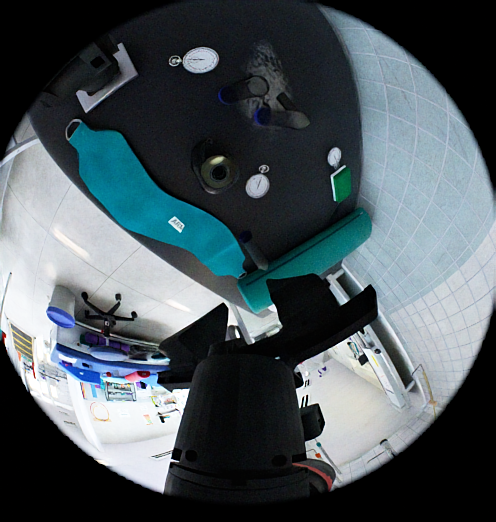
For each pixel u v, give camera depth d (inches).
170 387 3.50
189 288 54.93
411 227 15.90
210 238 14.20
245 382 1.97
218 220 13.34
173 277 47.89
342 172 14.12
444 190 6.92
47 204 15.11
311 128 10.40
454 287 7.83
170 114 6.58
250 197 13.34
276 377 2.17
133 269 38.97
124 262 36.10
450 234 7.94
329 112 9.46
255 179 11.82
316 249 20.28
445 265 9.89
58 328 24.38
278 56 5.11
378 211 22.45
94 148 5.35
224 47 4.03
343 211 20.75
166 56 3.42
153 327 65.01
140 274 41.27
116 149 6.26
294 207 16.26
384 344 37.42
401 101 5.52
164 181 9.47
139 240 11.60
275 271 20.19
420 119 4.87
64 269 26.24
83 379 30.07
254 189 12.37
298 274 20.25
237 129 8.90
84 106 2.92
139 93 4.68
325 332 2.93
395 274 24.29
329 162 13.00
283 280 4.10
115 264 35.02
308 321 2.74
